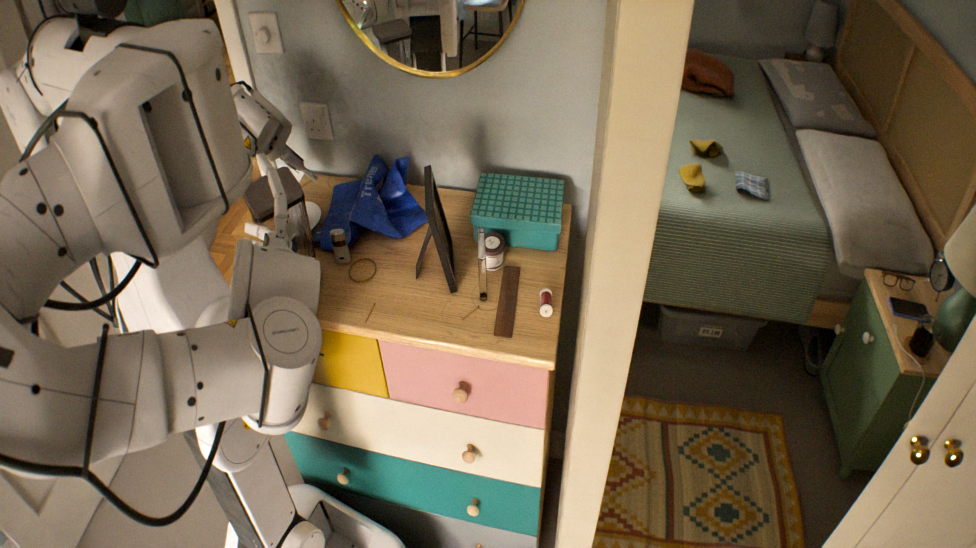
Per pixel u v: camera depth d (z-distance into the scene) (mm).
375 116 1297
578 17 1064
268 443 942
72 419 344
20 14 1361
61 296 1603
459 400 1073
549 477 1881
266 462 944
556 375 1692
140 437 394
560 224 1135
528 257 1174
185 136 446
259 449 843
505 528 1416
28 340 323
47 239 352
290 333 500
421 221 1250
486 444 1202
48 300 416
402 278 1138
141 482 1856
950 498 796
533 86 1169
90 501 1734
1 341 307
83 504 1700
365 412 1236
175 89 424
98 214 380
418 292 1109
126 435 385
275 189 684
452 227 1248
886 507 830
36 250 345
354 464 1394
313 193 1353
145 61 402
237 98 984
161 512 1781
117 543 1692
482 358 1035
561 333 1581
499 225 1164
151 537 1716
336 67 1242
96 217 380
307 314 525
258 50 1248
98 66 405
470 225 1251
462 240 1216
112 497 372
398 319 1060
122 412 381
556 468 1903
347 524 1445
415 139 1311
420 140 1310
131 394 387
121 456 1898
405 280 1134
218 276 737
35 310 360
